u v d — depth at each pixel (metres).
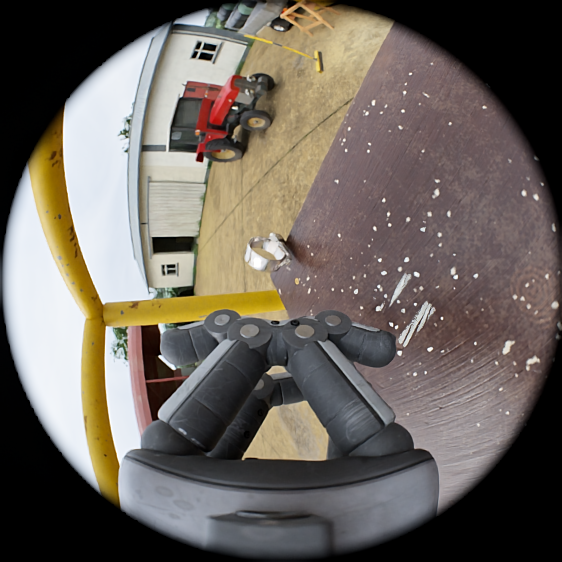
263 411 0.082
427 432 0.091
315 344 0.068
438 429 0.084
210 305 0.367
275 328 0.077
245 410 0.078
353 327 0.078
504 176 0.051
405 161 0.105
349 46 1.284
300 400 0.093
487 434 0.052
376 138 0.121
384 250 0.131
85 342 0.210
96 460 0.106
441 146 0.080
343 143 0.150
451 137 0.072
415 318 0.112
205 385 0.051
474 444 0.057
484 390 0.064
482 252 0.072
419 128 0.089
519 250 0.052
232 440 0.065
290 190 2.757
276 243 0.228
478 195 0.068
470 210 0.075
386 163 0.119
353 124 0.136
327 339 0.077
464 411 0.072
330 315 0.084
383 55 0.084
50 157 0.074
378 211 0.132
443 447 0.076
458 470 0.058
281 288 0.259
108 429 0.157
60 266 0.152
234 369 0.059
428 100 0.074
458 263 0.086
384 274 0.133
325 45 1.586
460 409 0.075
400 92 0.089
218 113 3.000
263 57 3.396
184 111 2.998
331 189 0.171
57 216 0.118
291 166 2.690
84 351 0.200
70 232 0.148
